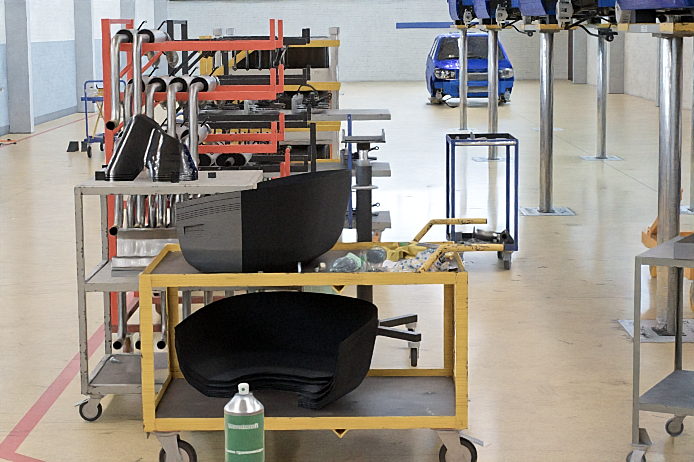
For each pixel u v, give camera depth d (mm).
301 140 13921
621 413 6574
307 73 9950
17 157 20025
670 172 8092
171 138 6561
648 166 17869
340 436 5619
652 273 10039
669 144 8137
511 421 6460
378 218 11317
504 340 8117
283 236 5600
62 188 16077
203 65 12949
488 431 6305
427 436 6238
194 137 7296
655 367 7444
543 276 10161
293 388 6150
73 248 11678
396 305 9163
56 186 16288
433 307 9086
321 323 6292
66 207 14364
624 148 20471
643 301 9212
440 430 5641
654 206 13971
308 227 5666
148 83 7597
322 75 13877
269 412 5817
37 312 9056
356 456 5959
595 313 8846
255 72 13877
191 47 7377
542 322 8595
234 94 7406
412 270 5582
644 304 9113
